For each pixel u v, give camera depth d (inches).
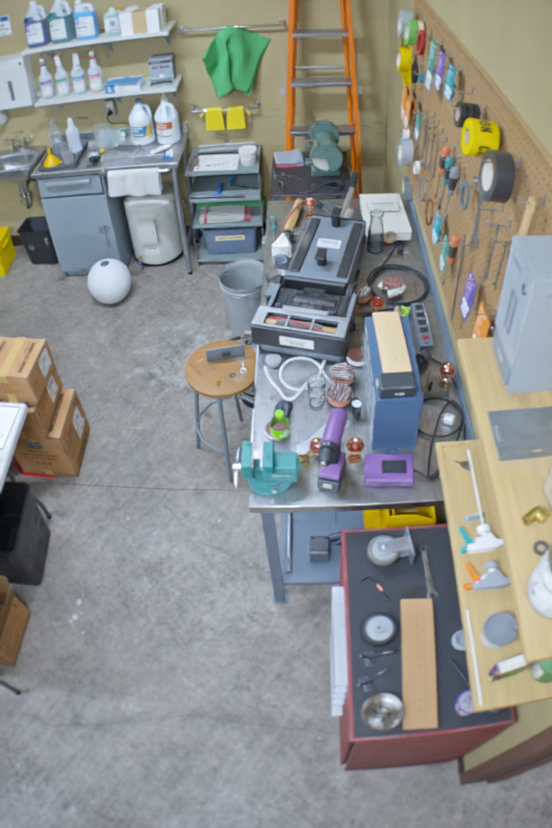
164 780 70.68
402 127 133.02
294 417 85.10
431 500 73.53
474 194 73.74
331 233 110.06
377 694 52.97
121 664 86.75
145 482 116.75
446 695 53.39
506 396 46.62
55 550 103.85
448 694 53.45
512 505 38.92
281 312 94.26
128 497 113.91
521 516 38.15
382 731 50.81
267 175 170.01
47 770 69.75
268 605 96.20
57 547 104.40
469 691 51.31
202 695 83.00
